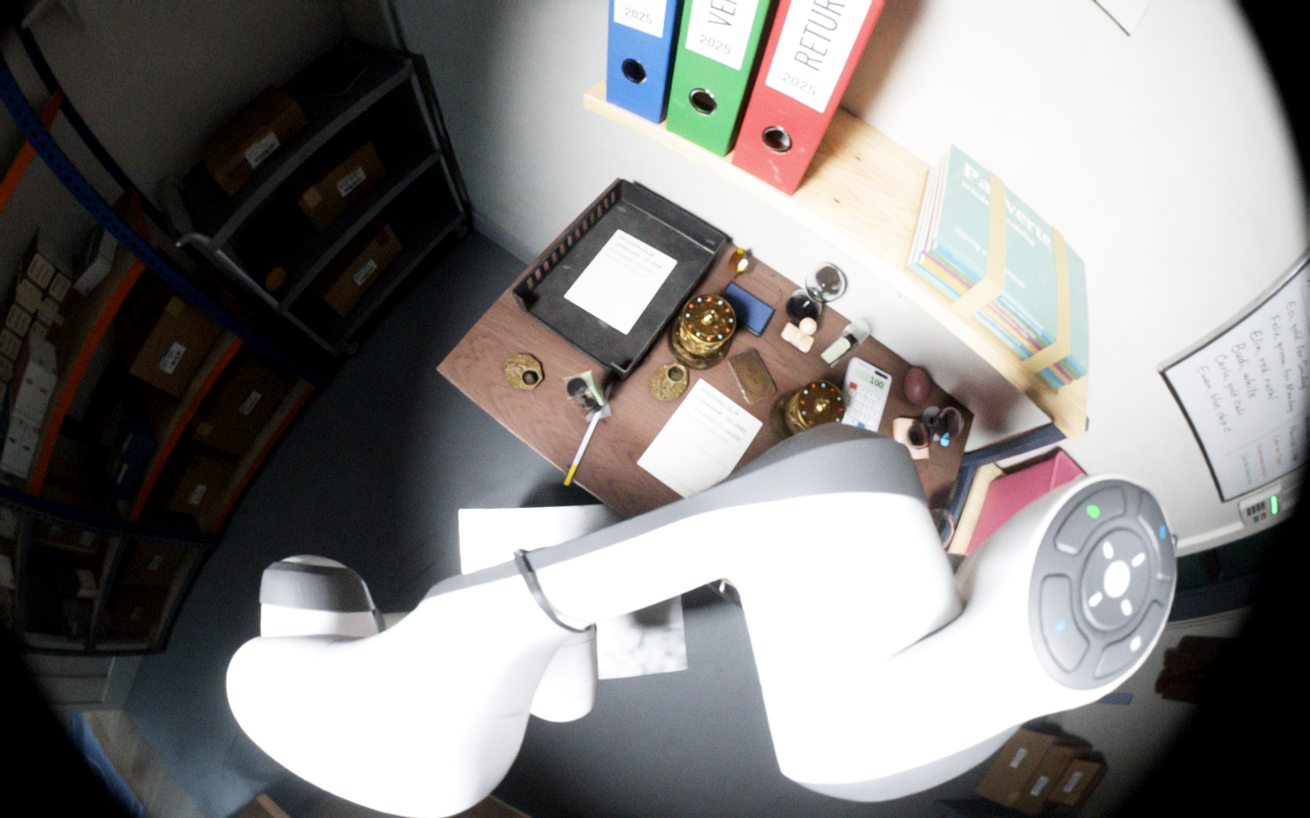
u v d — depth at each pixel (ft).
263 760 2.415
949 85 1.332
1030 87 1.056
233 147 2.559
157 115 2.177
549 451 2.431
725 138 1.466
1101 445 1.786
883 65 1.478
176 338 2.687
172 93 2.212
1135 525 0.188
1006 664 0.216
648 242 3.020
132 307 2.431
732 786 3.119
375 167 4.071
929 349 2.551
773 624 0.468
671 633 2.530
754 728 3.495
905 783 0.241
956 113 1.402
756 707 3.621
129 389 2.662
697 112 1.441
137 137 2.070
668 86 1.469
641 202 3.073
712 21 1.109
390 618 1.148
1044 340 1.146
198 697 2.576
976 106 1.307
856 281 2.592
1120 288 1.210
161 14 1.568
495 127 3.728
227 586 3.585
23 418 0.944
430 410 4.904
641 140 2.831
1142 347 1.223
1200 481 0.984
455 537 4.330
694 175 2.802
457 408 4.938
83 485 1.977
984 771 2.593
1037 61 0.954
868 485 0.497
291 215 4.033
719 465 2.438
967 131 1.422
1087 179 1.089
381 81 3.312
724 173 1.580
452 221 5.332
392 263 5.128
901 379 2.709
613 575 0.560
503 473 4.671
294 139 3.002
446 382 5.057
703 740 3.439
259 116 2.714
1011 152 1.323
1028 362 1.240
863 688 0.333
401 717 0.392
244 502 4.134
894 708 0.290
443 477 4.597
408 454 4.668
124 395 2.495
